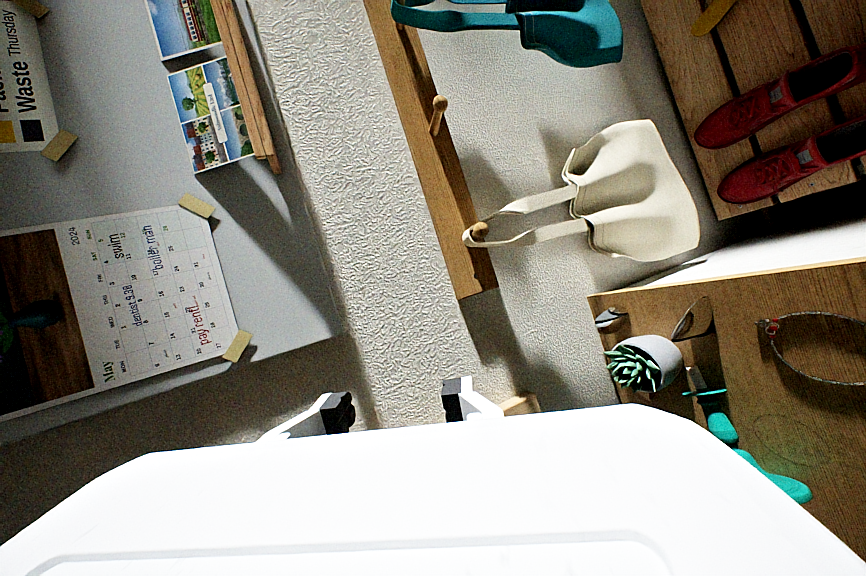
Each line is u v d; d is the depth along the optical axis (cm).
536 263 56.5
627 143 57.7
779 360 34.1
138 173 37.2
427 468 7.6
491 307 52.0
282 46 46.6
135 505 8.4
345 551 6.2
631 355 44.1
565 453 7.2
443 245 48.8
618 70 72.7
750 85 62.4
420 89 51.6
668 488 5.9
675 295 42.4
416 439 8.8
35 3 36.1
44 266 33.0
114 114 37.3
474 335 50.2
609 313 50.5
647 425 7.5
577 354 56.5
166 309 36.0
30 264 32.7
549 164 61.1
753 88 62.1
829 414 31.6
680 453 6.5
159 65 39.7
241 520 7.2
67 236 34.0
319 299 42.0
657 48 75.1
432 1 52.5
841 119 66.0
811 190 58.7
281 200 42.2
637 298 47.8
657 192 58.6
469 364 49.2
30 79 35.0
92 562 7.1
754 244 63.1
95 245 34.7
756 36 59.8
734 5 61.4
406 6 47.6
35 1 36.1
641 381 42.7
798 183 60.0
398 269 47.5
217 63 39.6
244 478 8.6
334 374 42.3
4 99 34.0
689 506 5.4
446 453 8.0
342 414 14.0
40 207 33.8
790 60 56.8
